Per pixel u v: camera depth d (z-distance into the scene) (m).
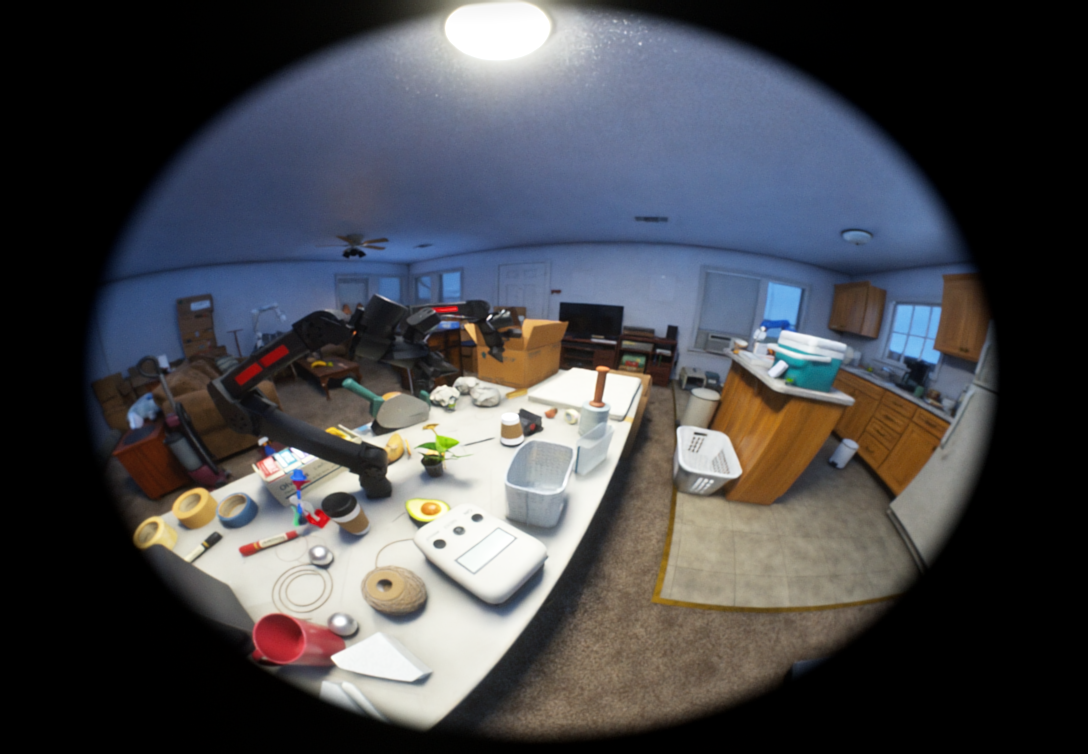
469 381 1.005
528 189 1.568
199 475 0.515
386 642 0.101
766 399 1.047
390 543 0.299
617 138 0.771
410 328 0.368
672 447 1.701
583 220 2.324
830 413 0.699
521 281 4.017
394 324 0.327
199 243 0.843
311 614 0.110
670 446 1.726
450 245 3.568
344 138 0.541
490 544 0.253
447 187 1.445
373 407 0.612
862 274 1.409
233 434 0.960
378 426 0.636
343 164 0.789
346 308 3.819
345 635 0.100
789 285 2.275
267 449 1.069
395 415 0.669
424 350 0.383
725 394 1.791
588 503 0.448
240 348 2.367
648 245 2.937
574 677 0.235
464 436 0.693
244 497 0.253
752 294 2.552
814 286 2.020
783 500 0.956
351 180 1.019
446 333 2.498
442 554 0.227
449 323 2.553
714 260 2.611
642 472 1.428
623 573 0.713
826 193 0.582
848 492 0.803
